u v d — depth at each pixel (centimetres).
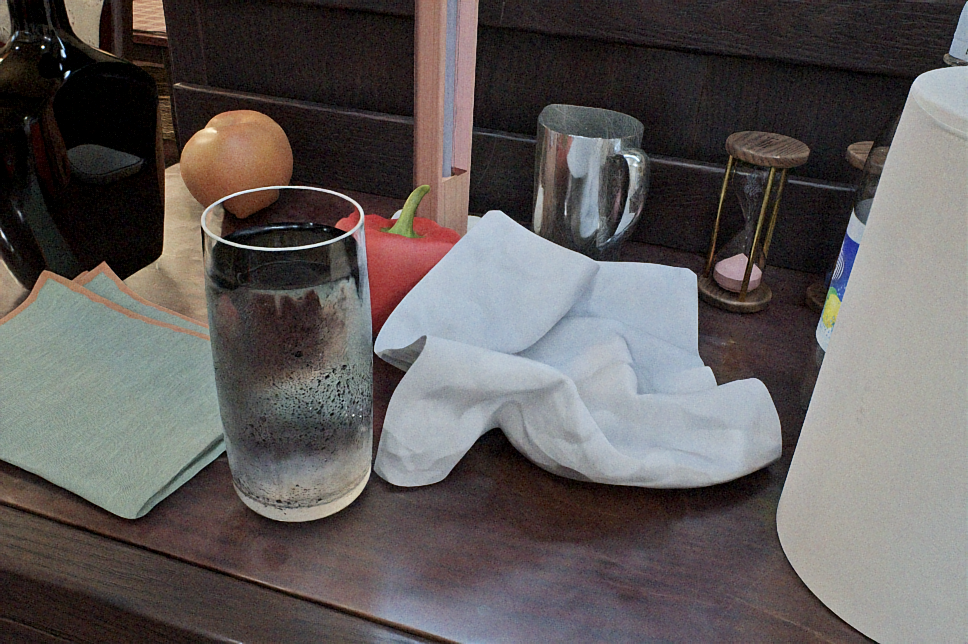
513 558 35.8
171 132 281.8
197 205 66.9
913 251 27.8
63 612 34.2
